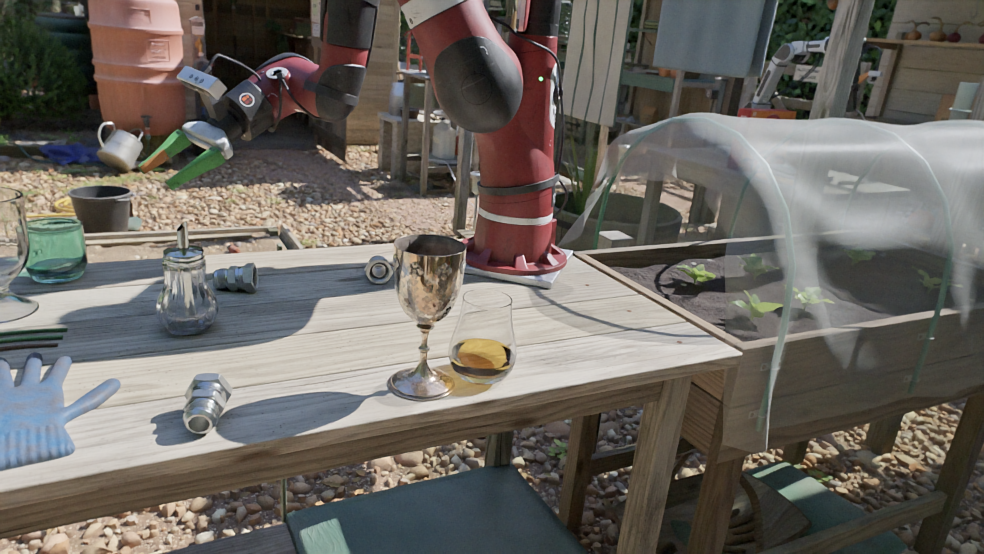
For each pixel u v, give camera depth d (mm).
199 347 884
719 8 2154
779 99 5984
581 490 1701
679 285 1471
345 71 1132
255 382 814
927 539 1751
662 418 1039
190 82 1115
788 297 1096
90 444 679
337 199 4614
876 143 4735
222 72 8516
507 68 977
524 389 853
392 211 4441
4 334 870
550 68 1156
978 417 1620
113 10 4551
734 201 3058
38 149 4910
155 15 4654
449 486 1492
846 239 1897
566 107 2975
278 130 6828
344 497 1814
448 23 930
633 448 1761
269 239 3429
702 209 4748
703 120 1223
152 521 1660
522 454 2041
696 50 2255
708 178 2570
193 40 5328
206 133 1154
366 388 823
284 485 1504
